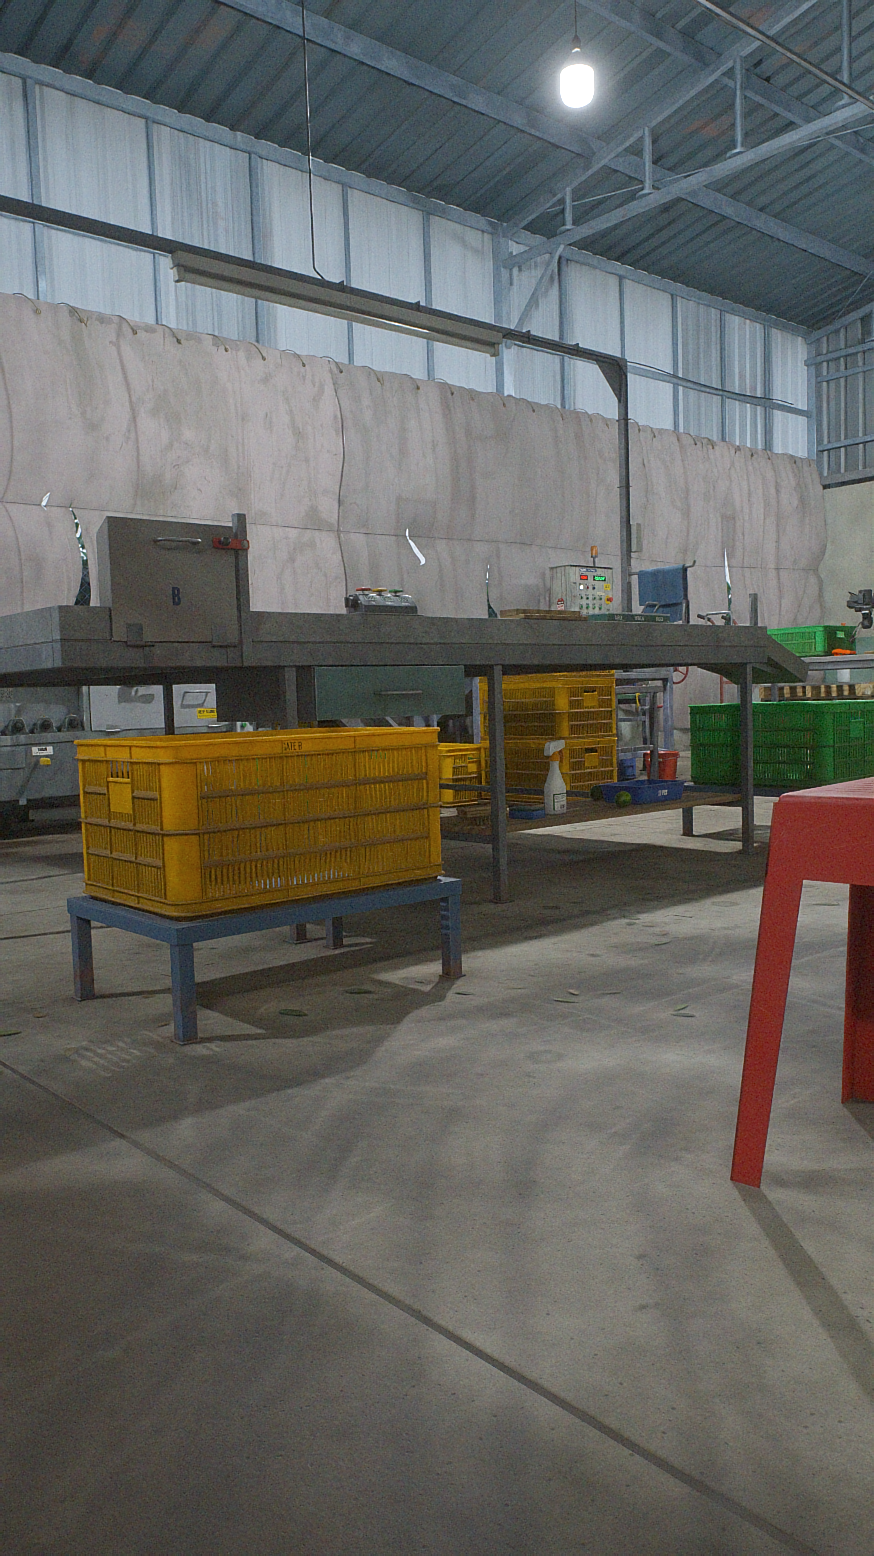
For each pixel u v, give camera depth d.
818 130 6.865
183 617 2.467
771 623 11.404
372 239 8.221
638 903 3.075
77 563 6.660
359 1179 1.361
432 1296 1.090
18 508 6.450
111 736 5.262
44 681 3.892
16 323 6.423
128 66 6.799
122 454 6.812
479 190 8.622
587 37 7.141
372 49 6.854
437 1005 2.120
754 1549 0.757
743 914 2.881
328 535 7.861
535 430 9.109
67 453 6.584
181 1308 1.083
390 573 8.164
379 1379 0.960
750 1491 0.812
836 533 11.803
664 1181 1.329
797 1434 0.872
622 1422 0.893
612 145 8.033
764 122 8.341
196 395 7.148
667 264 10.166
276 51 6.838
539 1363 0.976
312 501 7.721
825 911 2.886
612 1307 1.061
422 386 8.384
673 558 10.351
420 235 8.490
